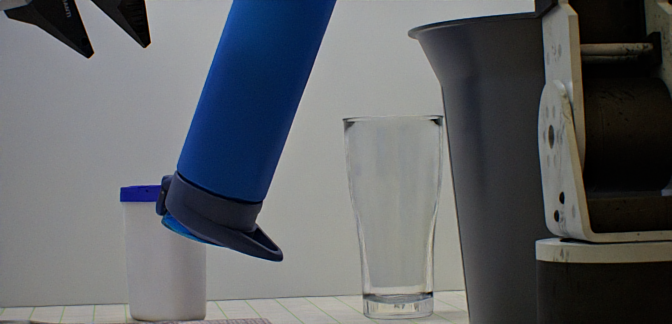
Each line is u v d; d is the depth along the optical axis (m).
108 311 1.513
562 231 0.782
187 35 1.599
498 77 1.047
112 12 1.053
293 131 1.613
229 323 1.342
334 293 1.618
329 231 1.617
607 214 0.747
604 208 0.747
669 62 0.780
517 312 1.058
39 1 1.100
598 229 0.747
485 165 1.068
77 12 1.121
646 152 0.772
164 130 1.595
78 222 1.583
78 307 1.561
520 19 1.014
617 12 0.826
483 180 1.072
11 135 1.574
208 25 1.602
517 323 1.059
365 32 1.623
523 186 1.042
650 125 0.771
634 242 0.749
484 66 1.053
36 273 1.577
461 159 1.098
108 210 1.587
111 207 1.588
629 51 0.793
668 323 0.732
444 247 1.633
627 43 0.795
